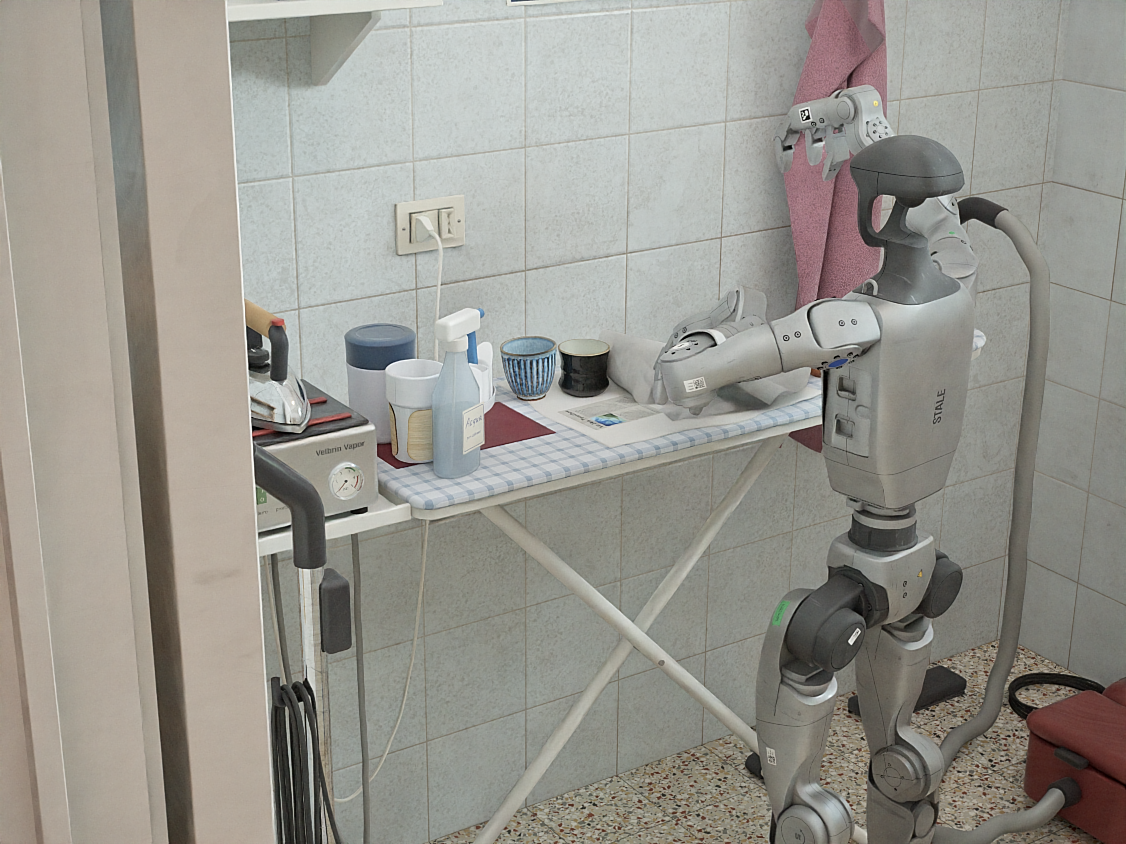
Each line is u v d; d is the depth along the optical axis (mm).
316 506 1777
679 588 3256
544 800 3223
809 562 3429
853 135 2552
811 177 3016
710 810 3198
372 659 2915
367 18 2375
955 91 3276
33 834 860
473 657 3033
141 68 780
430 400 2355
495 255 2817
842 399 2324
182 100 791
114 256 803
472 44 2682
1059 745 3099
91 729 860
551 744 2808
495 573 3006
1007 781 3295
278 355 2186
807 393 2670
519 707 3124
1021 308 3556
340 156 2614
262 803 924
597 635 3177
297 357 2672
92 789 870
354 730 2937
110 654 854
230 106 800
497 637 3050
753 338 2225
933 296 2286
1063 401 3576
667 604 3251
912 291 2270
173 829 998
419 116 2668
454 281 2788
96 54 771
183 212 808
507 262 2834
